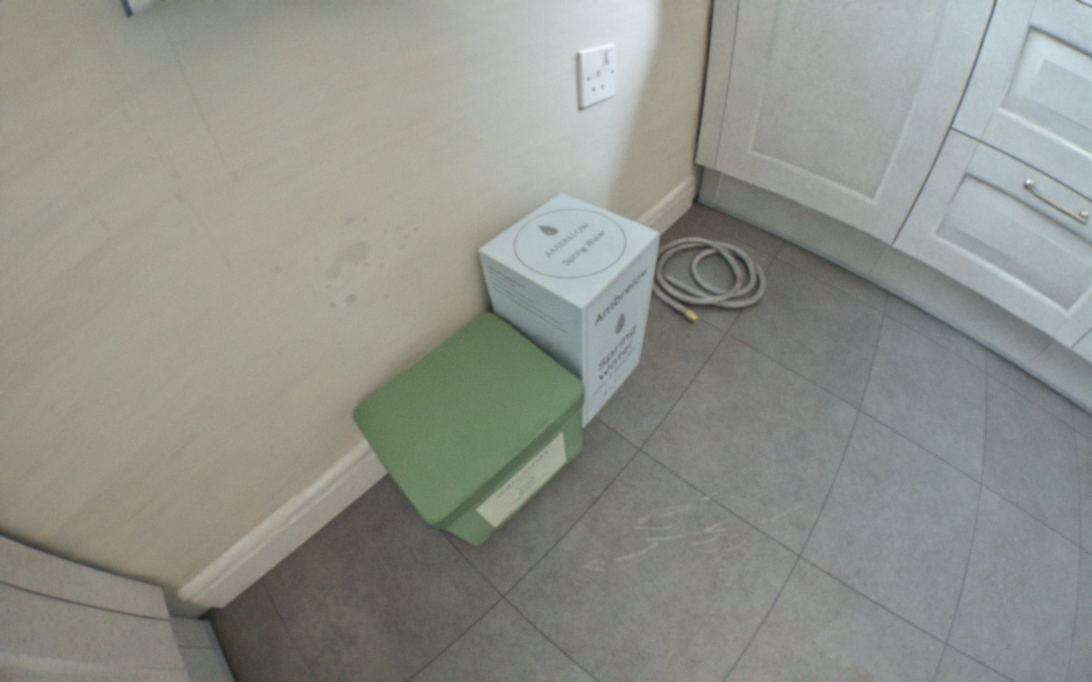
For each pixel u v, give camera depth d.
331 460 0.482
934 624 0.293
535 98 0.467
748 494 0.504
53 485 0.178
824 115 0.623
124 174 0.182
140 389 0.244
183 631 0.302
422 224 0.435
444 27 0.329
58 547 0.181
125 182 0.185
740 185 0.930
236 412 0.339
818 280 0.804
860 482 0.479
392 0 0.277
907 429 0.522
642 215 0.859
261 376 0.350
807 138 0.678
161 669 0.191
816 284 0.796
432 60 0.340
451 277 0.512
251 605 0.394
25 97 0.103
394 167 0.372
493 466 0.384
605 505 0.521
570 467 0.568
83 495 0.206
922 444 0.495
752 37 0.629
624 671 0.352
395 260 0.429
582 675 0.353
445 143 0.405
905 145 0.532
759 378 0.645
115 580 0.225
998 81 0.345
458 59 0.361
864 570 0.383
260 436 0.374
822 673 0.300
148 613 0.235
